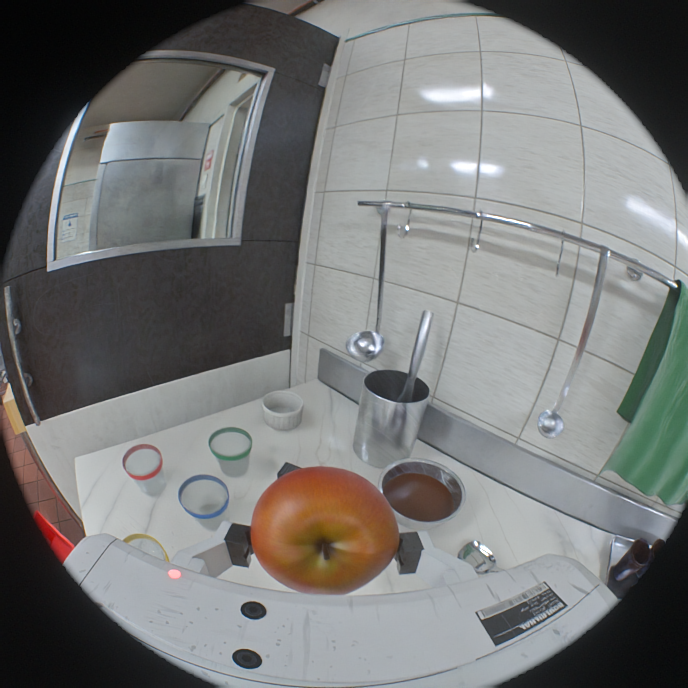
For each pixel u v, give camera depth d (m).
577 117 0.227
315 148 0.638
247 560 0.095
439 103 0.395
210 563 0.082
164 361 0.563
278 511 0.095
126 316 0.454
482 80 0.313
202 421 0.532
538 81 0.237
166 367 0.571
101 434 0.448
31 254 0.206
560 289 0.363
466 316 0.492
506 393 0.463
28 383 0.246
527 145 0.322
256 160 0.549
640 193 0.202
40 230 0.207
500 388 0.470
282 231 0.699
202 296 0.594
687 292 0.156
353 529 0.094
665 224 0.182
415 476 0.446
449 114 0.392
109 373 0.449
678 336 0.182
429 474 0.447
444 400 0.556
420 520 0.357
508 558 0.304
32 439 0.260
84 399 0.400
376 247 0.592
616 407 0.314
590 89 0.165
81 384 0.389
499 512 0.400
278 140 0.562
